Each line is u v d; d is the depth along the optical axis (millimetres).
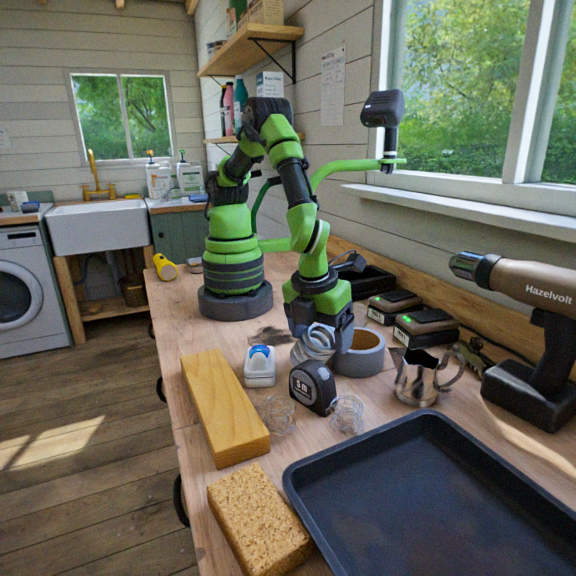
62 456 1658
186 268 1203
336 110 1146
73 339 2613
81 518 1376
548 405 486
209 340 757
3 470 1588
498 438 491
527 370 554
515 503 396
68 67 2504
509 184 671
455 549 355
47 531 1329
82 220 2348
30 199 2650
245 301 823
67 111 2580
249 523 357
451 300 815
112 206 2764
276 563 325
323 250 528
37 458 1649
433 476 434
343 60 1068
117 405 1985
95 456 1656
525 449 472
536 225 562
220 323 828
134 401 2014
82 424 1851
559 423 487
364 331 682
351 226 1179
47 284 2388
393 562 346
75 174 2723
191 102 2870
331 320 549
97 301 2926
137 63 2647
